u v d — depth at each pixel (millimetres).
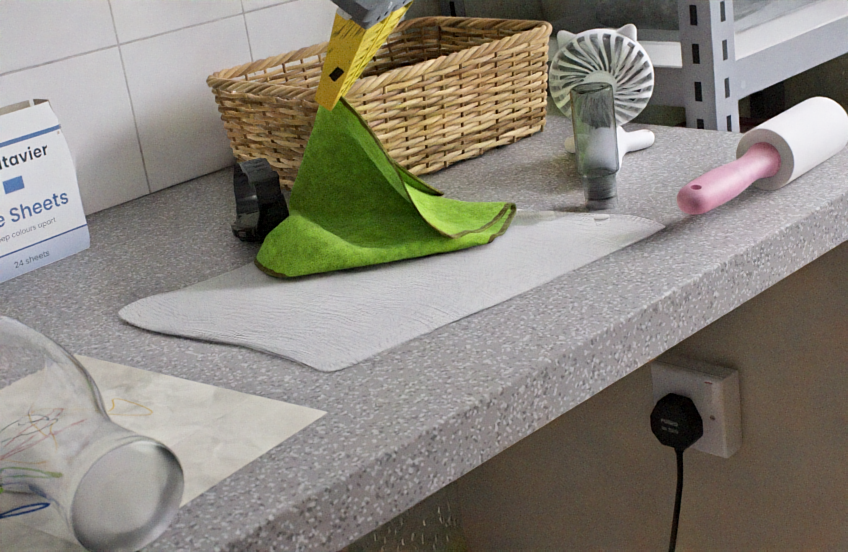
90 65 1234
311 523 685
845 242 1163
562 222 1043
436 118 1208
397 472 724
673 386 1323
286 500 681
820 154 1065
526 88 1277
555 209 1082
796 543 1320
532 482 1585
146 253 1119
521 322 864
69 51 1217
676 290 884
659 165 1161
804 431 1265
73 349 927
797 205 1011
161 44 1284
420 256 997
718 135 1228
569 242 996
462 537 1724
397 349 849
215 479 712
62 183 1125
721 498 1373
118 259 1113
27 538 678
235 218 1182
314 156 1074
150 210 1246
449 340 852
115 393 841
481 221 1049
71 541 669
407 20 1421
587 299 887
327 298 942
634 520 1479
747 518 1356
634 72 1169
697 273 905
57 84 1213
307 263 989
